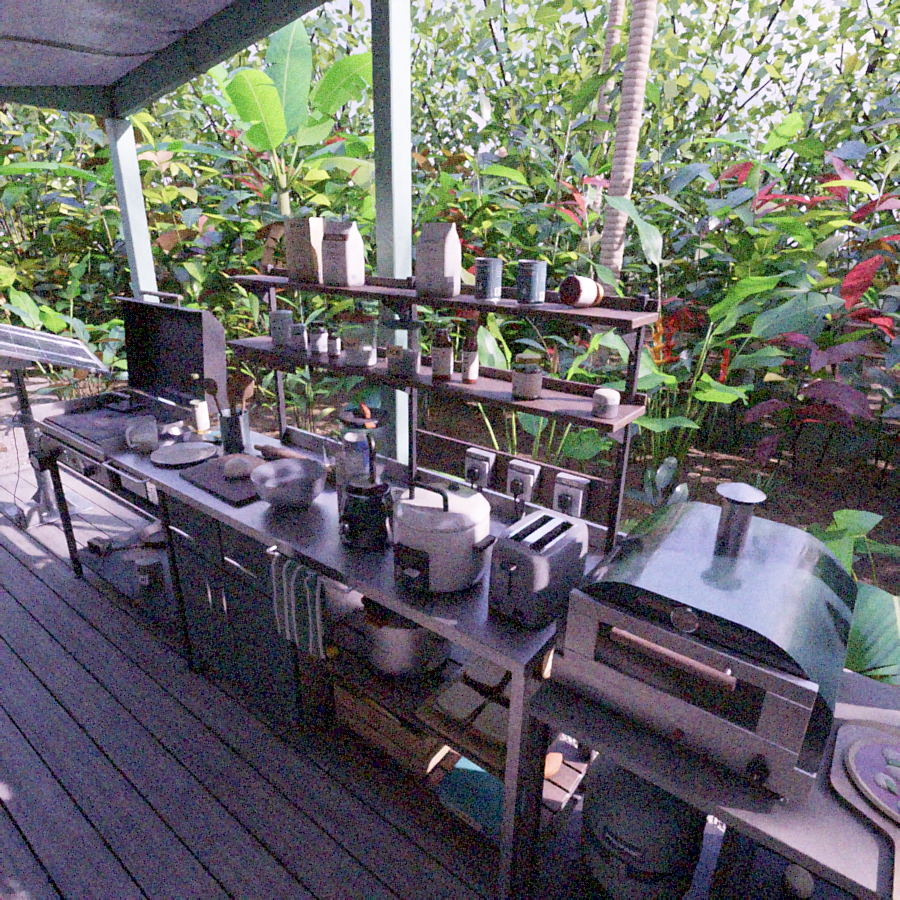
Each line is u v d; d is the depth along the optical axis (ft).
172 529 6.889
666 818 4.587
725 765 3.647
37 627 8.986
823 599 3.870
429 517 4.691
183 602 7.769
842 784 3.622
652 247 14.074
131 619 9.209
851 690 4.439
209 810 6.229
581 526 4.815
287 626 5.695
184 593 7.532
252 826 6.072
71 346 12.609
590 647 3.989
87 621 9.190
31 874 5.583
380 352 6.739
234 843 5.902
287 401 17.683
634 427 16.089
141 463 7.612
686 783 3.660
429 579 4.814
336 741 6.517
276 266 24.352
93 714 7.416
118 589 9.133
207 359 8.756
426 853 5.883
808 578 3.956
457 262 5.500
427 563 4.745
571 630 4.050
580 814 5.842
